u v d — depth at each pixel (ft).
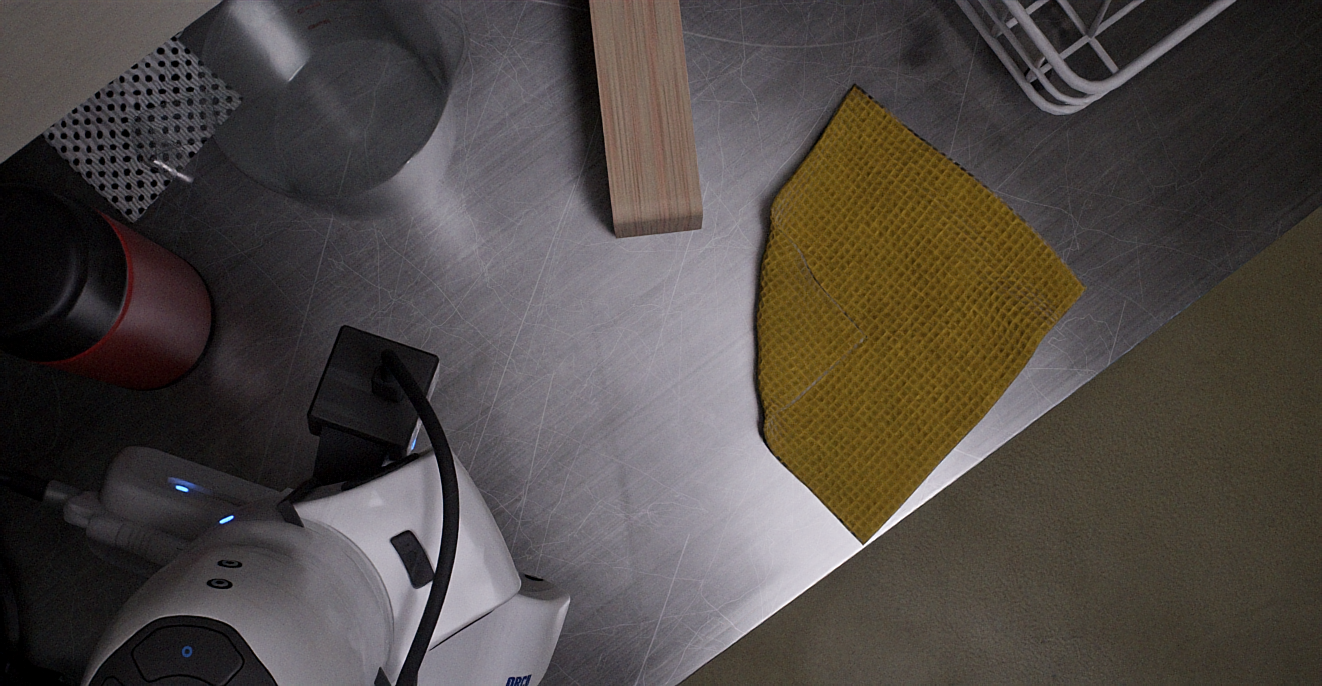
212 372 3.916
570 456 3.904
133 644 2.285
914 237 3.916
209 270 3.932
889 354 3.909
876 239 3.931
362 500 2.718
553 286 3.930
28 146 3.951
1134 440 6.892
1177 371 6.910
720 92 3.960
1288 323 6.924
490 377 3.916
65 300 3.059
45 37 2.028
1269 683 6.826
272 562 2.480
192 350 3.800
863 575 6.856
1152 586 6.852
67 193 3.944
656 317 3.925
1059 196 3.944
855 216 3.934
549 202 3.943
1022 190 3.945
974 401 3.883
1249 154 3.951
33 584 3.883
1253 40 3.969
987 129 3.954
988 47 3.967
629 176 3.713
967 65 3.964
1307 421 6.897
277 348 3.920
